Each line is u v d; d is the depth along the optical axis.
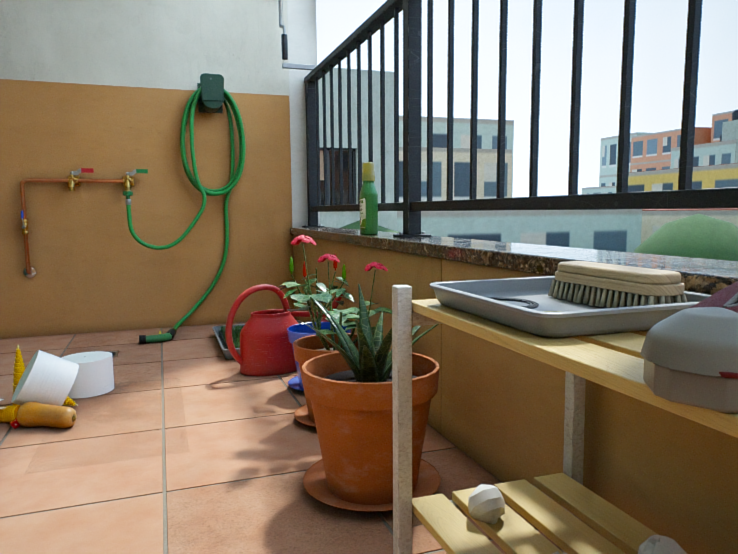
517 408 1.033
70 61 2.367
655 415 0.743
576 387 0.826
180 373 1.844
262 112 2.623
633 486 0.784
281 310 1.899
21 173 2.352
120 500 1.037
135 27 2.429
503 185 1.213
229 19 2.540
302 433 1.336
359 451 0.970
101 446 1.276
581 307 0.661
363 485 0.986
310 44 2.663
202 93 2.415
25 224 2.341
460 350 1.222
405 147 1.622
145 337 2.256
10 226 2.358
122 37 2.417
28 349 2.195
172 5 2.464
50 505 1.023
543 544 0.672
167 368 1.904
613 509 0.749
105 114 2.425
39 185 2.376
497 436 1.100
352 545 0.889
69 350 2.171
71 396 1.607
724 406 0.329
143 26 2.438
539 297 0.738
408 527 0.763
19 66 2.314
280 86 2.636
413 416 0.981
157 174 2.510
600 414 0.836
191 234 2.578
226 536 0.917
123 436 1.336
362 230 1.794
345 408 0.947
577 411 0.831
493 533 0.701
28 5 2.304
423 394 0.973
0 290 2.369
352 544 0.892
